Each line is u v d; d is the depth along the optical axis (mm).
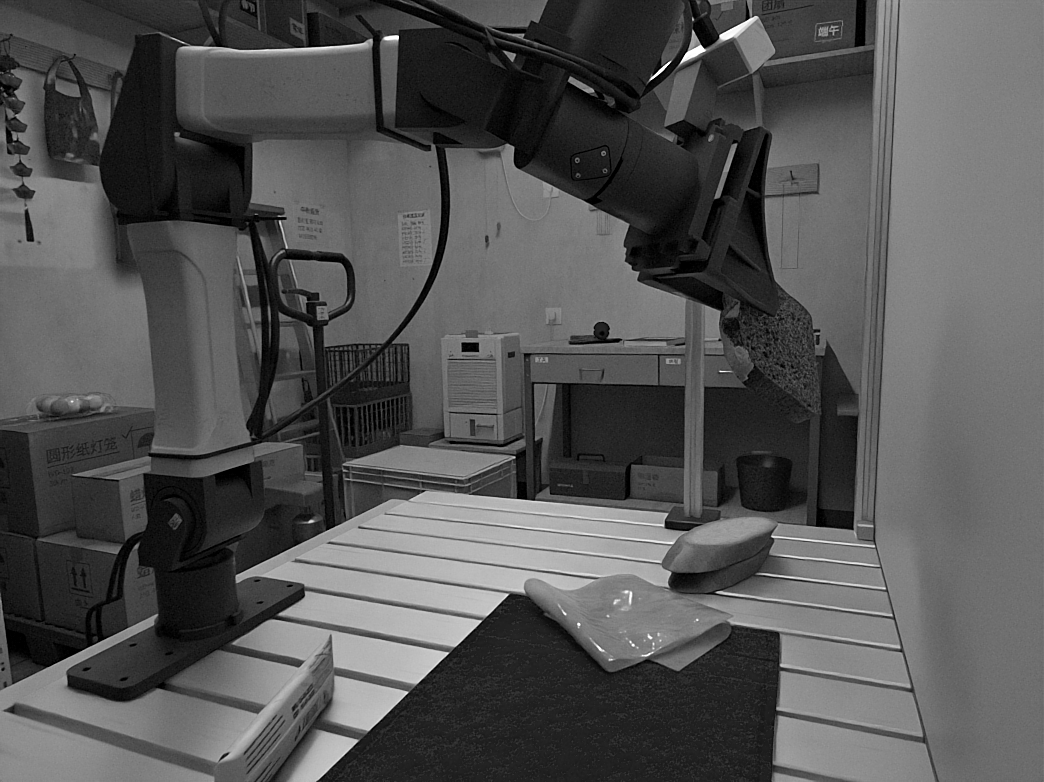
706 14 439
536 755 427
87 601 2006
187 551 553
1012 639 271
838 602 636
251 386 3106
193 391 540
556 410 3704
